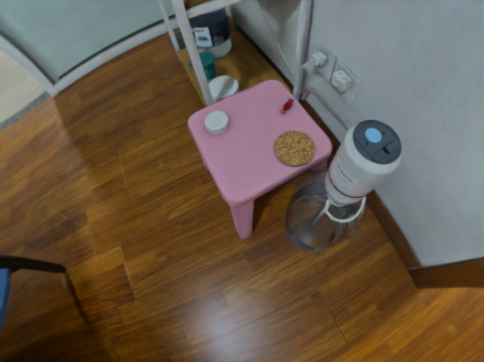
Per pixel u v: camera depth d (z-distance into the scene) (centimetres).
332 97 61.7
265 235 67.2
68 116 97.7
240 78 84.3
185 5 37.3
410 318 52.4
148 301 61.2
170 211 72.6
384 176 23.9
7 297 41.9
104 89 102.0
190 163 79.3
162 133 85.9
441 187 37.8
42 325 56.9
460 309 50.2
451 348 46.2
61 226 73.1
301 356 52.2
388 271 59.4
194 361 53.3
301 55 60.2
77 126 93.6
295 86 72.2
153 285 63.2
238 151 48.3
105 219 73.1
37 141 94.2
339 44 47.8
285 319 57.1
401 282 57.5
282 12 61.6
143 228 70.9
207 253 66.3
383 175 23.4
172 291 62.2
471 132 26.8
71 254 68.3
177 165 79.4
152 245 68.4
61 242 70.4
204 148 49.3
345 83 48.8
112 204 75.3
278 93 54.2
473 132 26.4
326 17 46.4
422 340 48.6
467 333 47.2
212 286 62.3
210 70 73.5
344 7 39.5
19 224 74.7
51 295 61.6
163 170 79.1
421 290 55.4
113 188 77.9
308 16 49.1
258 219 69.4
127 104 95.0
